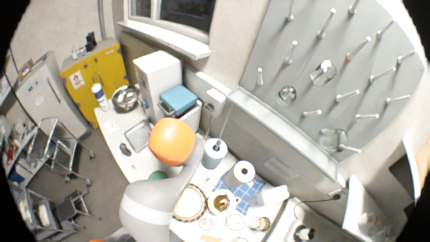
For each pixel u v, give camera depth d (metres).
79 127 1.228
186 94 0.685
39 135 0.449
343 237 0.426
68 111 0.972
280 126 0.473
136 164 0.714
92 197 0.971
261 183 0.796
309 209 0.631
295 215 0.645
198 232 0.537
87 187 0.970
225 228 0.575
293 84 0.394
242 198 0.713
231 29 0.445
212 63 0.609
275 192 0.575
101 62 1.139
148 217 0.192
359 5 0.097
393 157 0.152
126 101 0.922
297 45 0.314
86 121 1.565
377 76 0.151
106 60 1.186
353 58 0.205
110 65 1.280
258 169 0.835
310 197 0.621
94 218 0.801
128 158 0.722
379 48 0.116
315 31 0.250
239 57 0.500
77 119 1.155
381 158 0.212
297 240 0.473
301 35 0.287
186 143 0.306
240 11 0.376
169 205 0.237
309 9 0.221
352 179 0.336
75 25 0.740
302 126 0.448
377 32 0.096
